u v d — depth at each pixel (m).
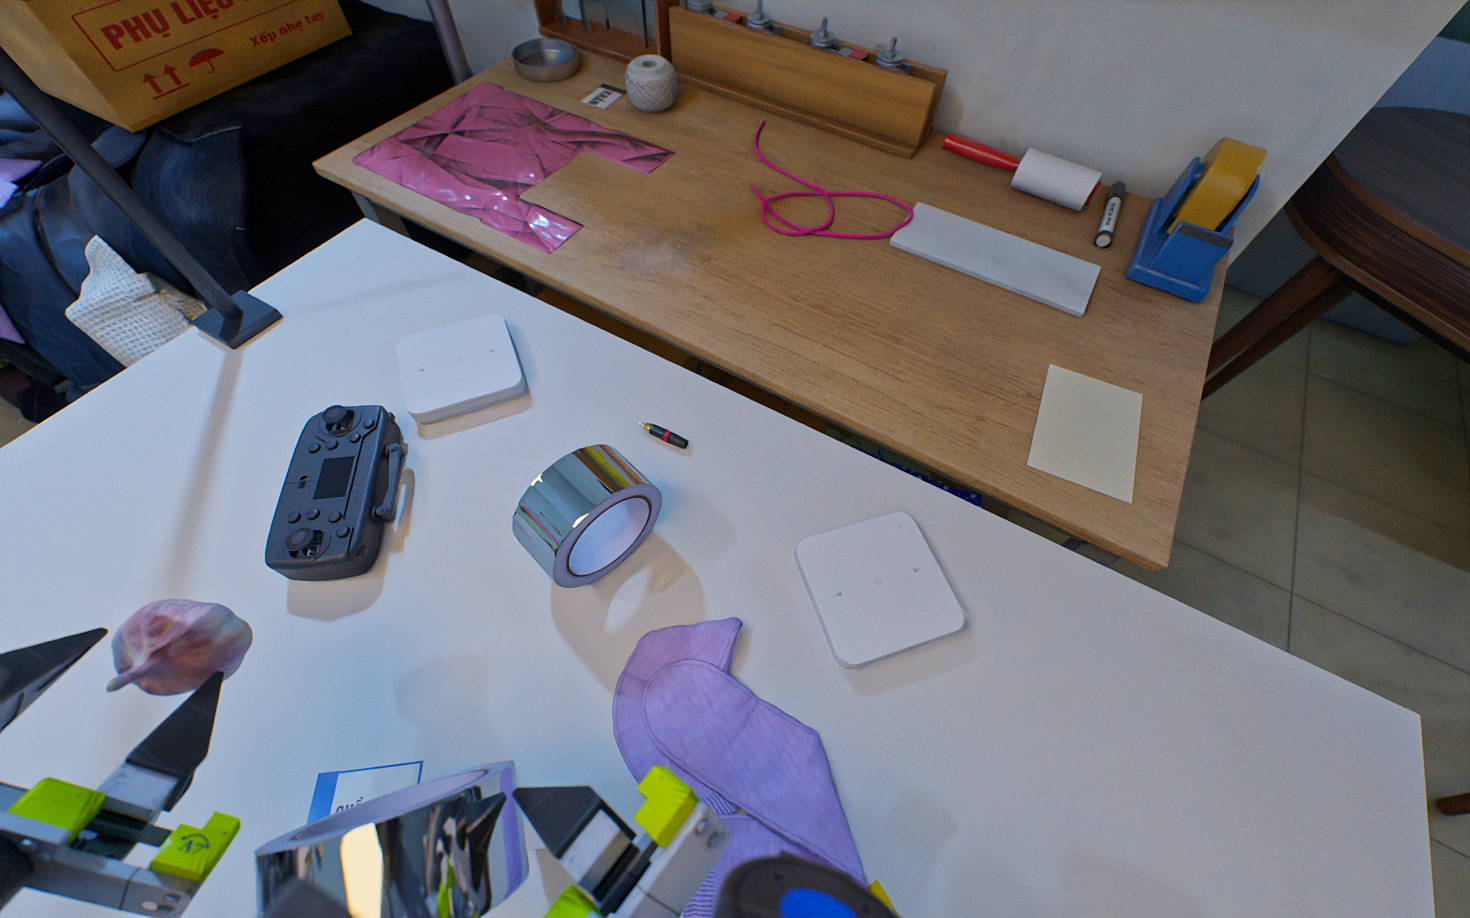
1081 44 0.748
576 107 0.911
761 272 0.713
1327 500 1.464
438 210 0.758
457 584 0.475
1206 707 0.442
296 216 0.939
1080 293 0.700
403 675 0.435
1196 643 0.469
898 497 0.534
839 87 0.854
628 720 0.419
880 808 0.399
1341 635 1.274
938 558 0.502
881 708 0.434
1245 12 0.655
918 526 0.518
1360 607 1.311
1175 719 0.437
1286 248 1.772
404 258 0.689
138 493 0.510
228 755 0.403
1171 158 0.785
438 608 0.464
